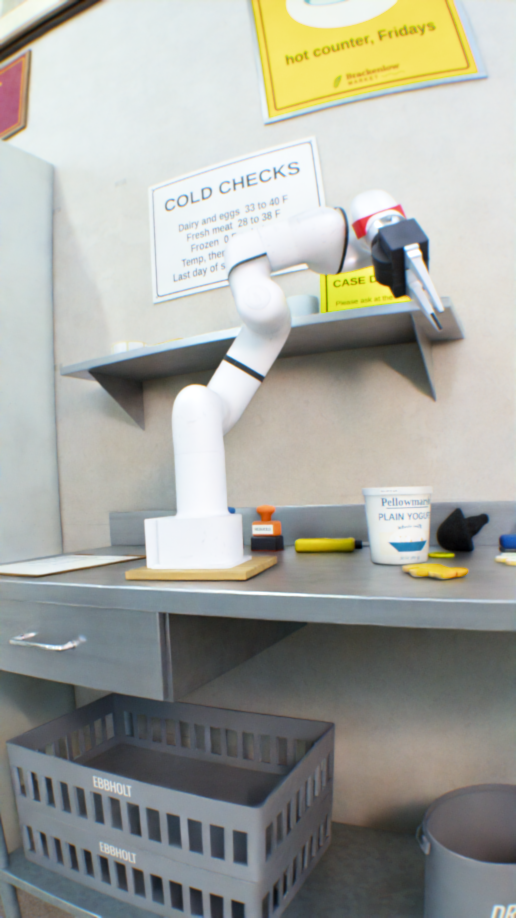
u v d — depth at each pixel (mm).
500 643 1134
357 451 1263
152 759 1432
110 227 1547
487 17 902
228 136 1317
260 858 906
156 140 1432
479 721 1170
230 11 1244
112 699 1521
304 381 1309
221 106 1313
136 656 867
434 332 1067
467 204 1046
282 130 1239
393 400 1205
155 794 996
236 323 1380
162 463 1538
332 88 1145
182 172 1403
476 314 1081
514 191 984
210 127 1340
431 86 1024
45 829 1173
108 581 905
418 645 1233
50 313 1674
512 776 1133
